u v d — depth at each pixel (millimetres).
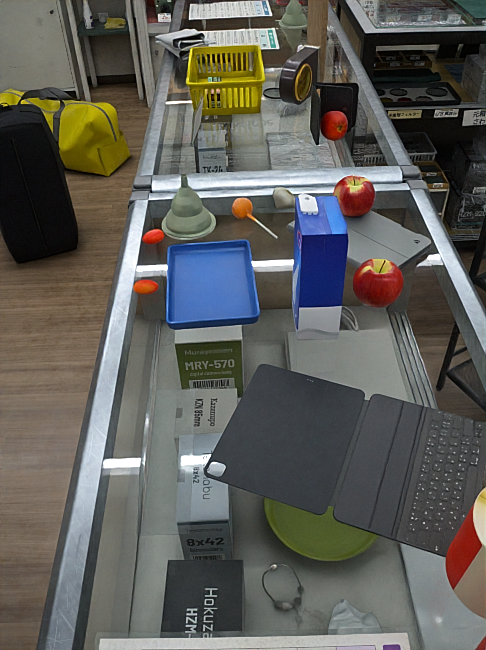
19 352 2164
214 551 883
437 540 623
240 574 796
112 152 3068
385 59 2395
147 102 3741
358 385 1164
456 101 2052
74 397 1996
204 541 860
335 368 1200
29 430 1898
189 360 1112
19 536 1626
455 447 709
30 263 2568
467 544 540
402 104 2058
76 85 3854
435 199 2456
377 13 2045
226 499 842
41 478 1764
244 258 998
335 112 1280
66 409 1958
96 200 2939
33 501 1707
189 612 761
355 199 1018
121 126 3572
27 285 2455
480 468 686
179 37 1673
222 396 1036
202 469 880
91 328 2247
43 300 2379
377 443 717
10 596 1502
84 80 3764
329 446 719
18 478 1766
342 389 785
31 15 3550
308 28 1629
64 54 3716
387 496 664
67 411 1952
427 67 2350
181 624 750
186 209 1037
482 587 535
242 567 803
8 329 2258
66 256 2597
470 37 1893
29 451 1838
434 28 1900
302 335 846
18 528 1645
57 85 3850
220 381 1158
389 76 2210
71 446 1847
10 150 2208
